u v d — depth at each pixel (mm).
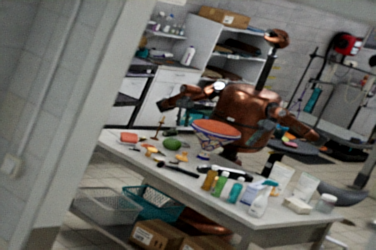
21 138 2968
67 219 5243
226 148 5230
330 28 9991
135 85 7547
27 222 2904
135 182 6375
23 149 2945
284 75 9872
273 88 9862
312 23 9703
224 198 4213
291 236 4339
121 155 4541
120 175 6449
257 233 4043
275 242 4260
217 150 8113
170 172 4414
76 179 2921
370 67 11049
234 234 5811
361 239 6516
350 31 10303
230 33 8817
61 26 2850
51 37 2882
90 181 6108
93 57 2721
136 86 7562
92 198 4770
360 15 2084
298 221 4175
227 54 8152
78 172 2910
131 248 4516
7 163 2958
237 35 8910
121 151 4563
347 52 10103
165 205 5213
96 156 6787
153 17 7976
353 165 9129
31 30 2955
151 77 6429
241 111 5107
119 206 5118
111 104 2843
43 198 2873
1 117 3048
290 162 8451
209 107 9125
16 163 2931
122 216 4765
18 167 2930
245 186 4541
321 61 10228
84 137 2839
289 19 9379
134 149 4650
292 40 9619
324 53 10181
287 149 6503
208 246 4362
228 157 5350
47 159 2851
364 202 7669
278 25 9305
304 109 6788
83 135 2831
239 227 4040
